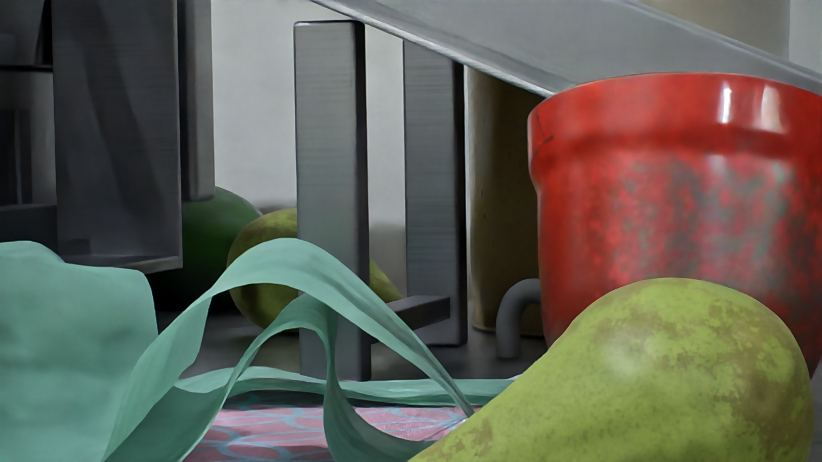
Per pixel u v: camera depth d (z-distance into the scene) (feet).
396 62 3.529
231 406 1.993
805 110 1.796
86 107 2.927
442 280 2.650
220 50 3.636
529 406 1.319
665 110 1.775
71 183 2.941
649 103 1.782
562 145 1.837
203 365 2.488
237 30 3.623
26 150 2.996
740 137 1.768
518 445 1.315
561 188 1.841
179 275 3.166
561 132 1.839
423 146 2.648
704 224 1.755
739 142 1.769
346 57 2.238
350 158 2.243
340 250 2.253
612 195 1.788
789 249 1.774
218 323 3.049
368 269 2.281
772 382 1.290
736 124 1.767
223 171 3.647
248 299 2.812
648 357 1.278
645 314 1.303
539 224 1.893
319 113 2.252
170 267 2.862
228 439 1.775
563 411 1.299
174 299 3.201
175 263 2.878
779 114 1.781
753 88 1.776
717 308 1.304
